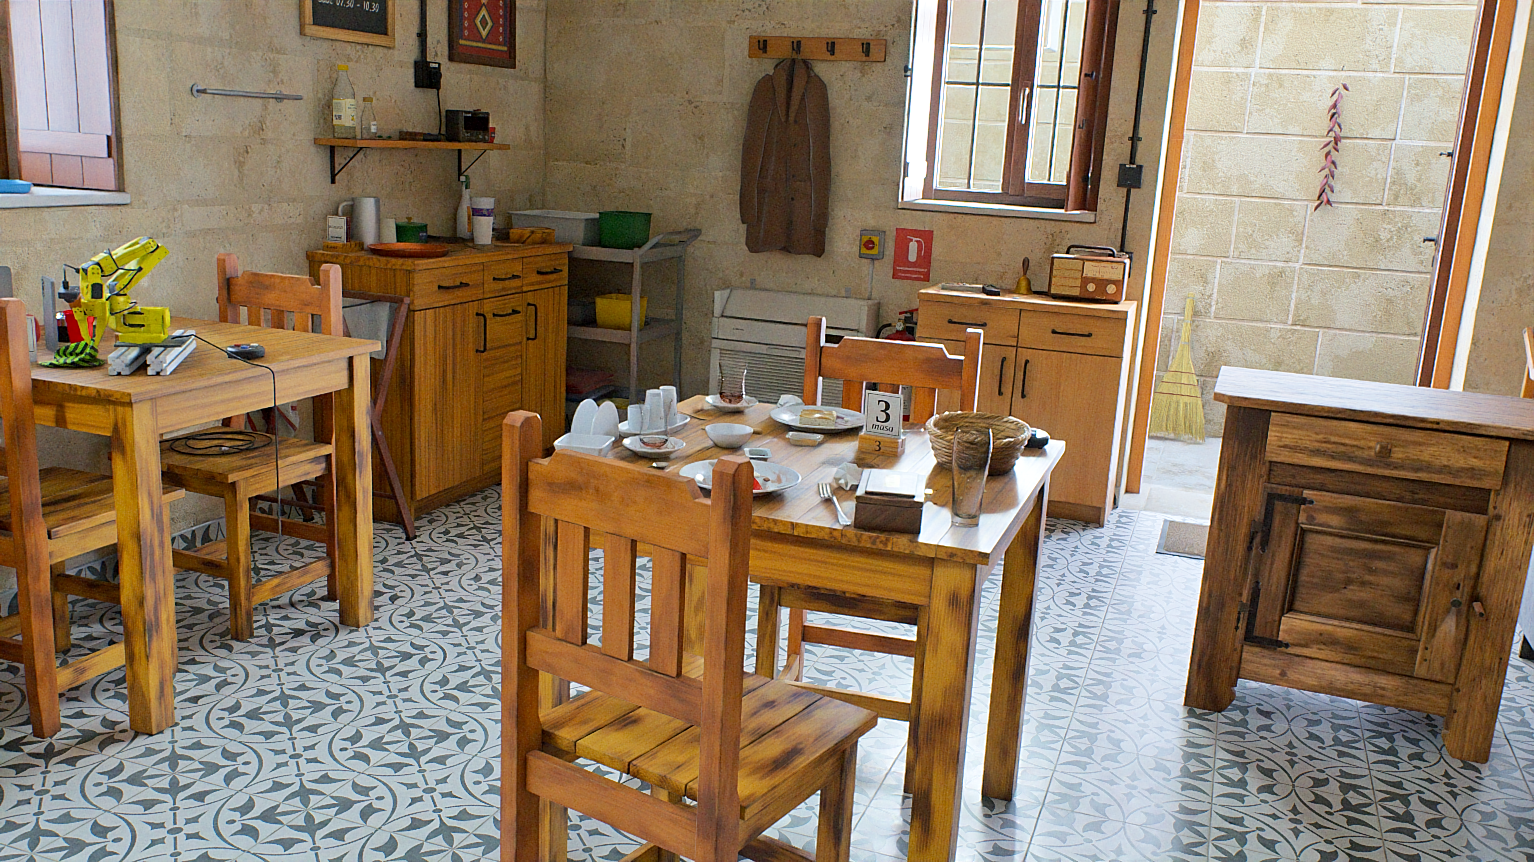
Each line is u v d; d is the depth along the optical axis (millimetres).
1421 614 2938
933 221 4988
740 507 1582
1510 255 4332
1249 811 2688
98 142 3369
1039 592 3957
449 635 3380
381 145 4207
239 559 3221
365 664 3174
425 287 4132
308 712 2903
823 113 4942
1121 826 2600
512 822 1882
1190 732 3045
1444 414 2887
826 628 3034
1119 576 4149
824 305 5091
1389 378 5989
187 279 3730
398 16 4476
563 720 1929
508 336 4646
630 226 4975
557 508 1749
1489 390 4434
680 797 2214
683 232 5083
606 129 5390
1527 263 4318
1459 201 4663
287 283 3445
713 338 5195
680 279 5340
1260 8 5877
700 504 1611
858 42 4930
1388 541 2935
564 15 5353
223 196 3820
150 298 3611
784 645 3435
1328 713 3193
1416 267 5859
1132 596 3967
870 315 5003
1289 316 6092
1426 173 5773
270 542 4033
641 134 5339
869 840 2497
